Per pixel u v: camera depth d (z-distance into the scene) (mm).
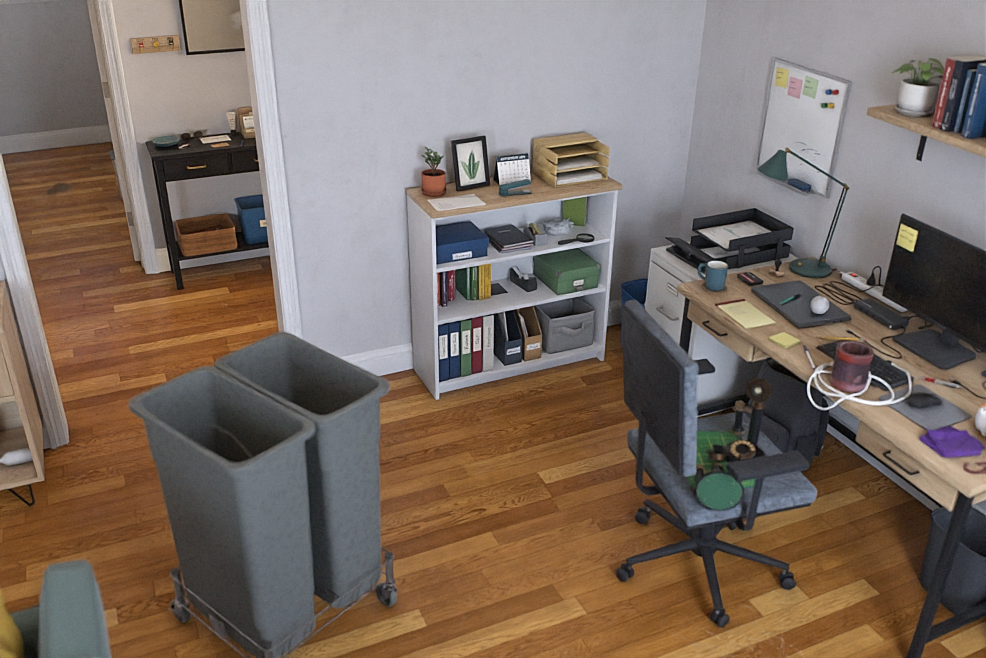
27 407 3390
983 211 3132
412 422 4050
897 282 3284
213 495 2483
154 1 4750
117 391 4245
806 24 3718
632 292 4623
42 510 3503
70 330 4746
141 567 3245
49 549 3315
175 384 2695
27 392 3489
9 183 6658
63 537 3373
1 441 3636
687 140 4564
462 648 2944
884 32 3370
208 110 5102
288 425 2573
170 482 2660
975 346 3031
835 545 3395
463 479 3699
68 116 7337
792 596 3165
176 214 5280
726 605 3124
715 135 4381
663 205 4681
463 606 3101
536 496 3612
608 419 4092
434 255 3870
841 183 3573
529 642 2969
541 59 4034
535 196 3943
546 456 3843
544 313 4390
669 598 3148
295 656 2908
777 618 3076
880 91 3440
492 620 3048
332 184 3879
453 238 3985
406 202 4060
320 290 4073
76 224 5992
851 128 3605
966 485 2528
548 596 3146
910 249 3203
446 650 2936
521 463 3798
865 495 3653
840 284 3644
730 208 4379
